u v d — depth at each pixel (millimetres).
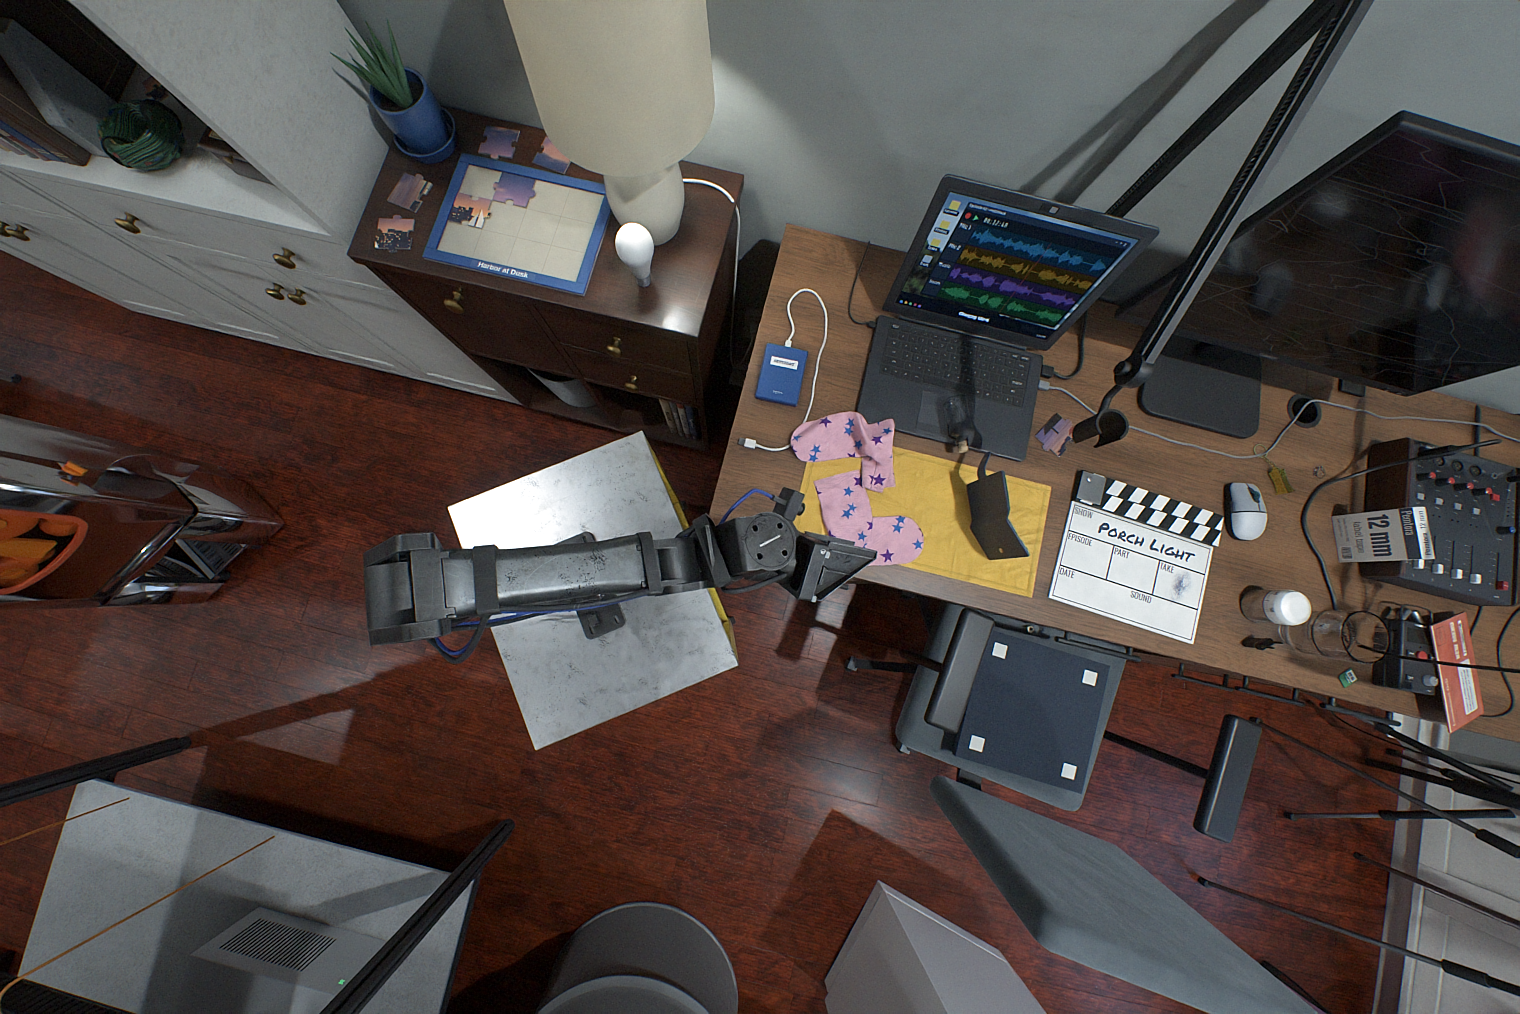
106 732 1403
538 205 750
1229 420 782
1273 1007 520
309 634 1447
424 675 1439
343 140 701
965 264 685
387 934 1141
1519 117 460
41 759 1390
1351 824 1428
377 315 1051
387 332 1144
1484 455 795
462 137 767
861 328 803
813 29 559
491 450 1523
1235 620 755
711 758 1424
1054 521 769
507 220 746
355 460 1513
